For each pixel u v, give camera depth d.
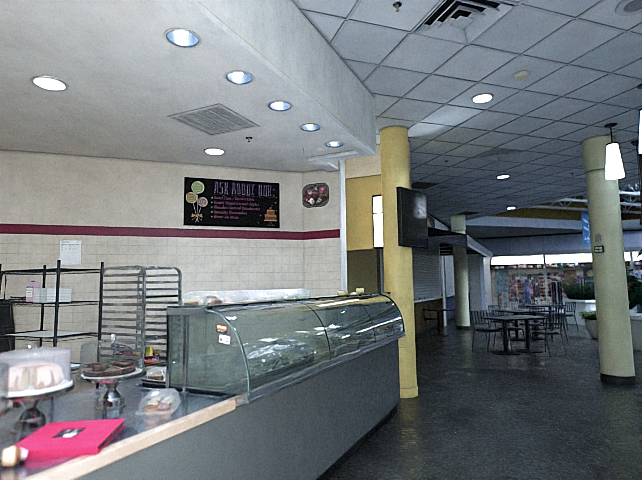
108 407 2.152
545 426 4.490
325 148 4.934
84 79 3.215
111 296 4.563
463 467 3.526
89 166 5.079
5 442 1.712
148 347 4.543
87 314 4.917
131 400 2.319
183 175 5.425
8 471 1.440
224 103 3.675
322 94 3.769
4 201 4.760
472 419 4.754
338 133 4.319
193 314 2.493
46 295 3.847
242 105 3.721
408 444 4.046
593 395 5.670
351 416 3.725
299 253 5.827
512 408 5.144
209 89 3.409
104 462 1.591
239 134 4.435
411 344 5.792
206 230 5.449
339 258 5.607
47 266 4.834
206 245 5.432
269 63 2.991
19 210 4.799
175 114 3.882
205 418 2.086
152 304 5.155
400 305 5.807
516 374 7.019
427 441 4.115
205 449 2.081
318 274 5.718
